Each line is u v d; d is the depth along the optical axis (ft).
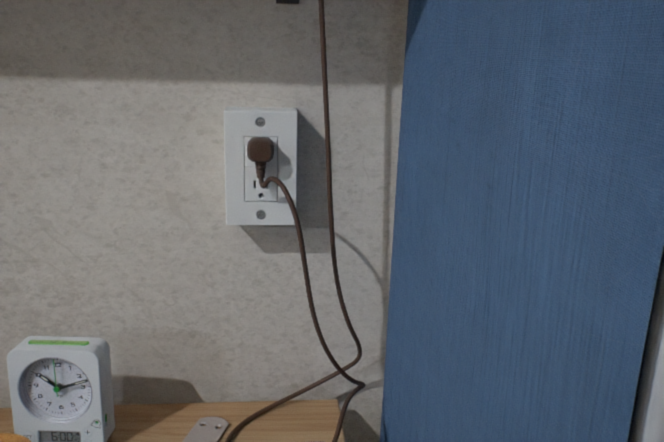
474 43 1.391
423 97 1.856
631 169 0.765
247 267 2.277
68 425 1.985
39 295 2.235
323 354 2.402
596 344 0.847
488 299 1.272
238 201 2.067
